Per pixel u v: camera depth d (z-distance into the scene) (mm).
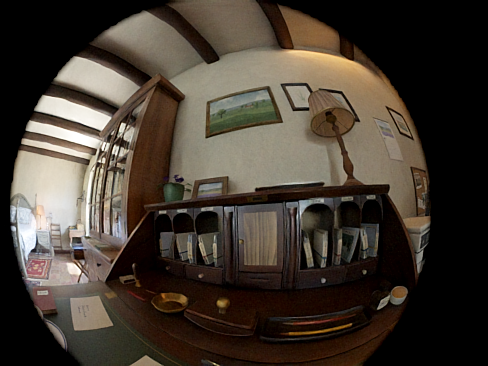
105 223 902
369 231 286
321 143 523
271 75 638
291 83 565
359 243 278
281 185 401
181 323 230
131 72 754
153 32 328
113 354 70
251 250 428
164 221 682
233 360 123
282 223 397
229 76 784
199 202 480
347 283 267
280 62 601
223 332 202
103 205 812
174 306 295
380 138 315
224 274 461
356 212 312
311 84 516
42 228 1195
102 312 174
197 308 247
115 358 63
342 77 370
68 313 85
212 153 775
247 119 695
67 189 2184
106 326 134
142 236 556
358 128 402
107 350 70
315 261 404
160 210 598
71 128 1051
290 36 358
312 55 450
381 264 195
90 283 283
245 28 424
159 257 598
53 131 785
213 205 471
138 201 663
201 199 473
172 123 900
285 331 175
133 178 633
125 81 926
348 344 58
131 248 493
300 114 568
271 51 628
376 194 245
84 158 2402
